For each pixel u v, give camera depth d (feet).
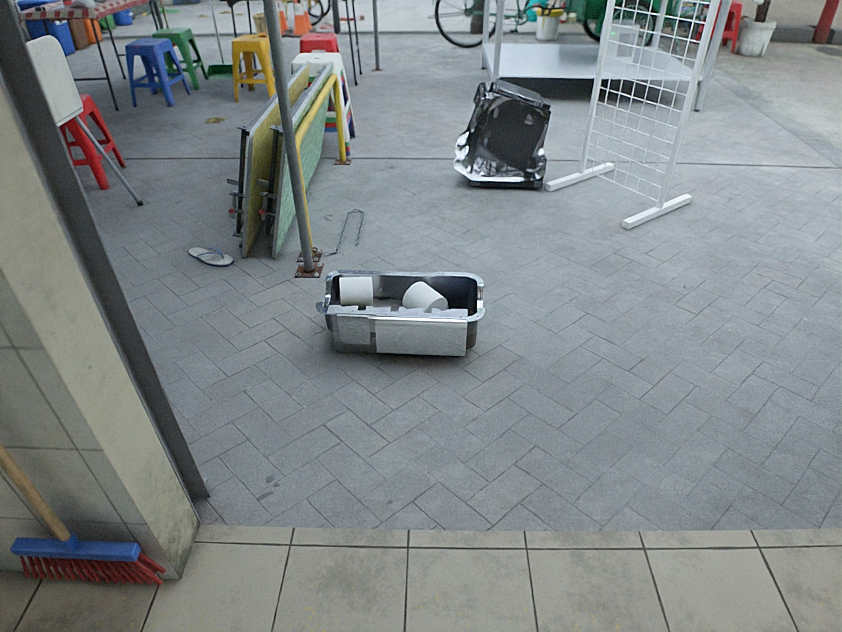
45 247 2.683
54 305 2.757
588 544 4.439
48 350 2.714
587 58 14.956
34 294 2.609
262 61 13.647
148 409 4.032
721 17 12.273
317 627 3.927
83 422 3.032
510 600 4.082
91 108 9.764
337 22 21.552
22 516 3.689
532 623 3.945
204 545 4.434
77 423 3.039
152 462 3.780
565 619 3.965
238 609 4.024
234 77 13.943
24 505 3.598
